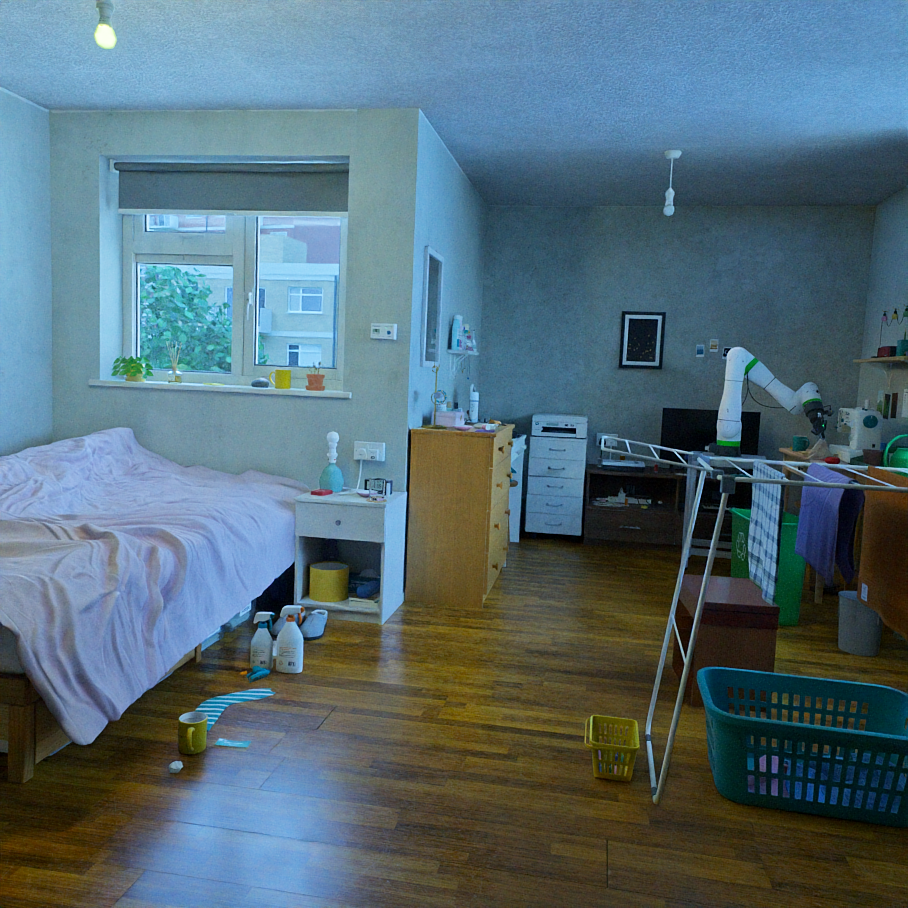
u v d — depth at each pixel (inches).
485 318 239.24
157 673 98.76
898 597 85.76
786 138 161.78
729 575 195.19
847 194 206.69
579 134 163.90
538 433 224.04
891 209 205.79
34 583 87.79
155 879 72.68
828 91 135.66
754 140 163.76
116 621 93.13
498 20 113.11
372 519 143.72
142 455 162.85
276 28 119.27
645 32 115.16
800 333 223.77
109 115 163.06
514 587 175.19
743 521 160.41
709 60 124.26
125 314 174.63
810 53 120.60
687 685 122.87
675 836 82.85
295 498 145.88
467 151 179.79
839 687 99.14
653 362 231.19
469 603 158.58
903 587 84.79
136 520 116.99
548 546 218.72
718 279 226.48
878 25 110.93
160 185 167.38
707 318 227.85
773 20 110.21
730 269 225.69
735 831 84.37
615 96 141.26
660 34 115.64
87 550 98.16
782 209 222.03
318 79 139.26
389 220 154.47
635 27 113.66
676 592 104.09
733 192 208.54
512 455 191.96
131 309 174.28
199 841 78.49
